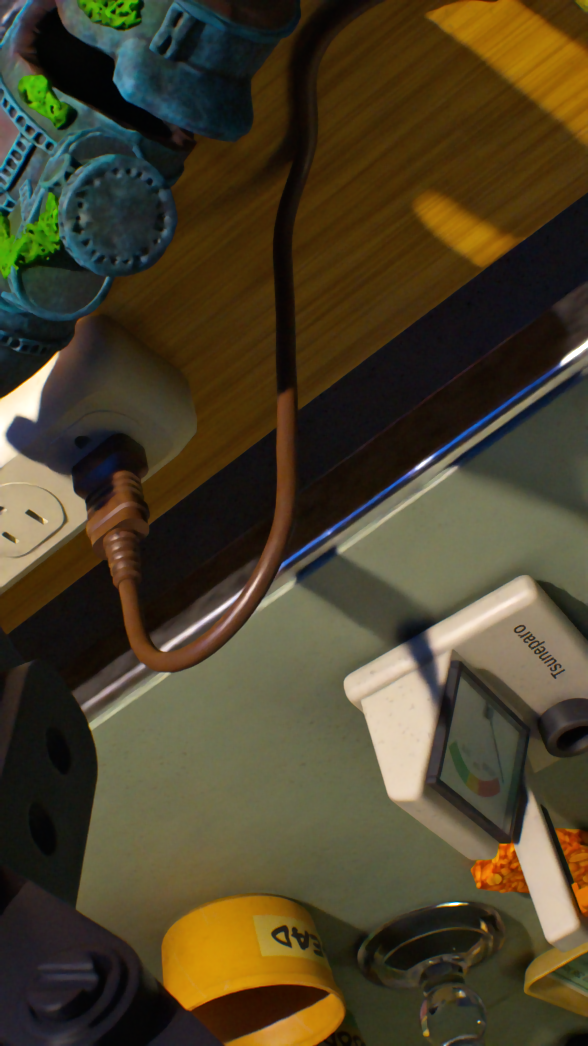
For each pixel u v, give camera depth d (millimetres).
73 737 158
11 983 114
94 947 113
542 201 480
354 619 579
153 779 627
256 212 460
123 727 597
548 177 473
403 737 566
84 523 497
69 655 647
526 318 563
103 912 696
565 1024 906
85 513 493
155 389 470
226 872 692
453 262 490
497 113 452
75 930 116
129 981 109
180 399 479
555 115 457
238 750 624
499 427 525
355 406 603
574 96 453
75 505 489
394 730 570
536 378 516
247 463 630
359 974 795
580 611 605
